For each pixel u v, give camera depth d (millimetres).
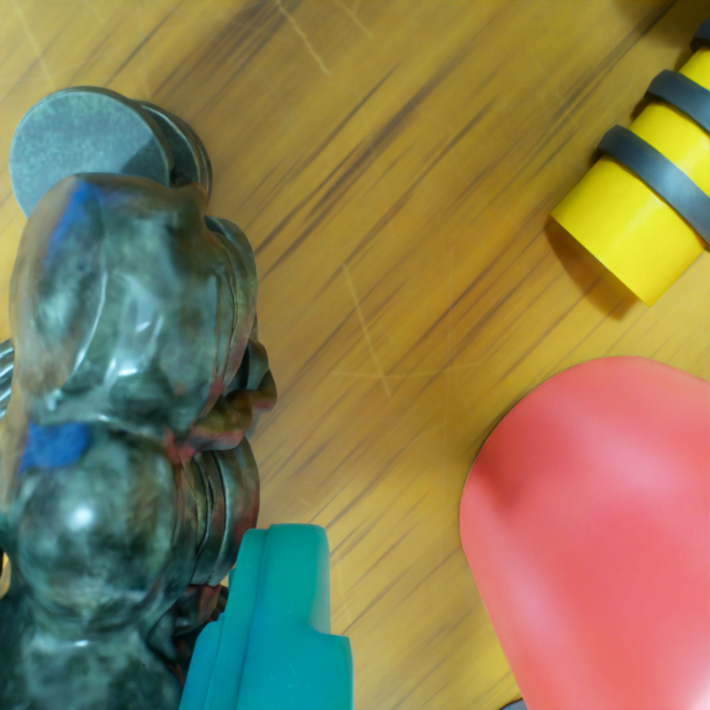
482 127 159
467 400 188
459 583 216
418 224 164
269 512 183
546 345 189
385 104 150
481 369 186
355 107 149
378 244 163
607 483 149
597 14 156
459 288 174
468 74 153
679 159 145
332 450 182
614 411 166
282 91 143
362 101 149
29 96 128
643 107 169
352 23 141
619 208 150
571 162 170
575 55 159
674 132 146
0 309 142
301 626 81
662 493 138
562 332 189
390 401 181
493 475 183
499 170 165
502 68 155
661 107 150
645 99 162
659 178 144
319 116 147
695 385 172
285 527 100
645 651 120
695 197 143
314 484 184
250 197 150
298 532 99
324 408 176
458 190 164
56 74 128
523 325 184
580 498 152
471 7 147
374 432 183
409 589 210
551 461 167
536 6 151
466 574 215
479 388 188
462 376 185
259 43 138
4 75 125
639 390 171
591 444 161
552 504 158
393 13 143
